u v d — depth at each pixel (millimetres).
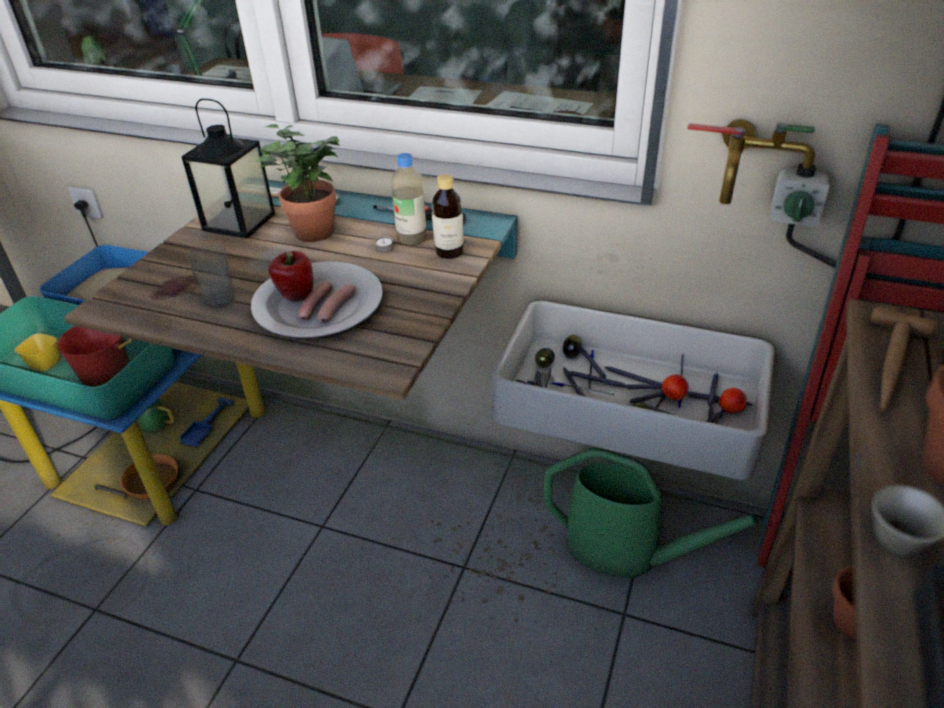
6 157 2211
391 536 1975
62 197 2231
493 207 1740
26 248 2437
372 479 2132
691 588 1825
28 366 1924
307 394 2385
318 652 1726
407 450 2216
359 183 1830
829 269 1552
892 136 1362
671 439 1529
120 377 1732
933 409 898
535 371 1791
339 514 2037
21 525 2043
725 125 1452
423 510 2039
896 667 760
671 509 2014
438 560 1911
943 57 1264
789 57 1344
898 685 745
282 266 1417
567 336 1853
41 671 1711
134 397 1796
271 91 1796
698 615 1768
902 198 1332
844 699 1180
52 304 1979
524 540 1951
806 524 1444
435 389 2170
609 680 1652
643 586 1833
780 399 1783
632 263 1702
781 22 1315
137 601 1846
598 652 1704
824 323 1469
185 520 2038
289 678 1680
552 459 2169
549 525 1986
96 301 1508
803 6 1290
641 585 1836
